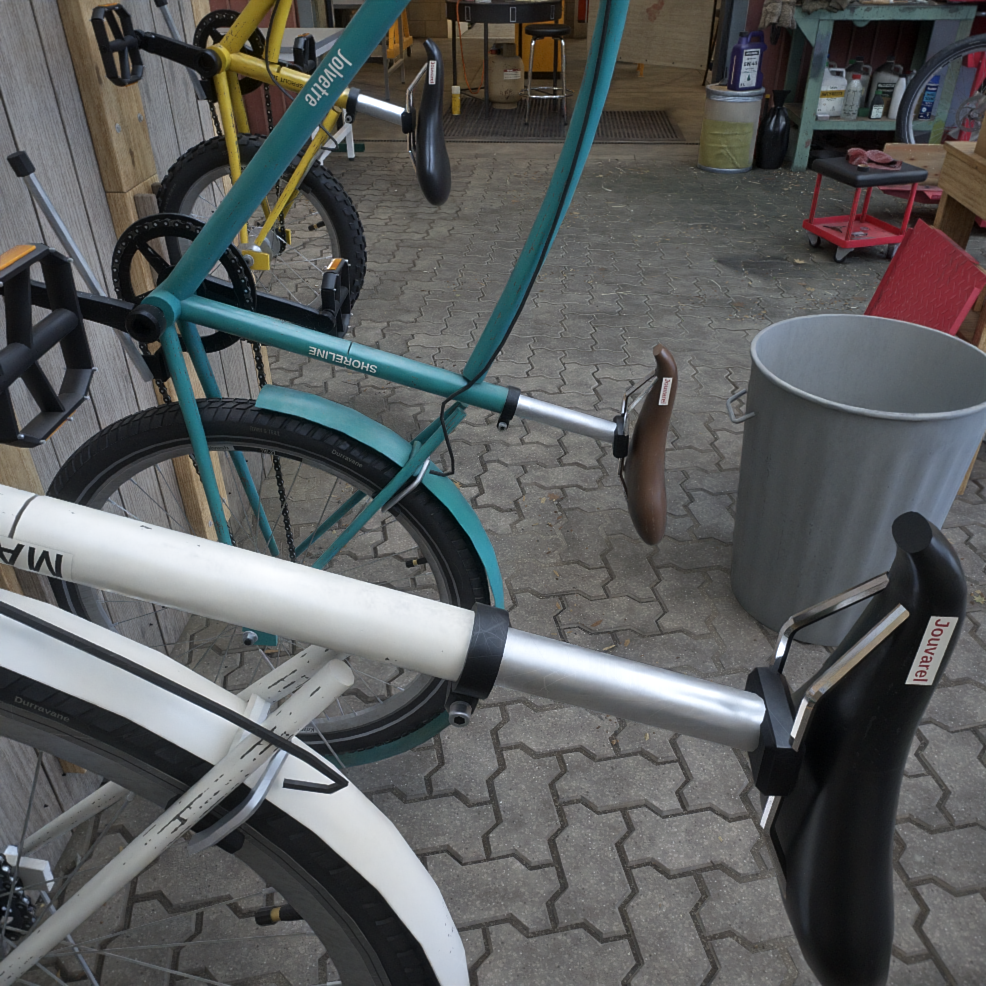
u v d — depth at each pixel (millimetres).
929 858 1421
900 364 1849
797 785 413
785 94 5082
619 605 1945
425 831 1468
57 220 912
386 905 503
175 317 997
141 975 1270
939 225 2309
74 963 1285
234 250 1032
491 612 388
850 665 359
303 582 375
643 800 1519
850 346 1877
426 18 11014
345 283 1204
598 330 3243
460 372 2953
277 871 486
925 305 2211
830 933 389
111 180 1478
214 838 427
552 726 1655
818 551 1701
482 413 2704
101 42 1234
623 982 1264
